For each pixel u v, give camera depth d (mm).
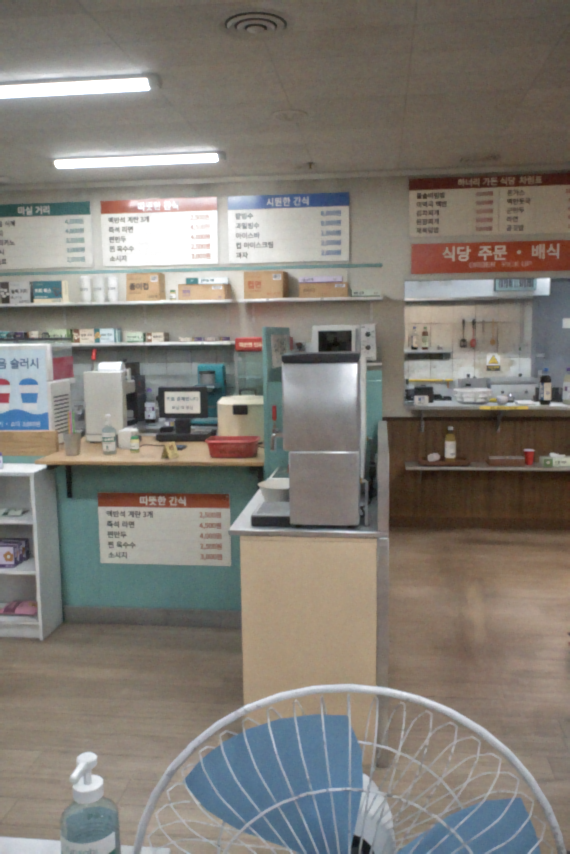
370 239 5705
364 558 2593
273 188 5741
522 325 8613
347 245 5717
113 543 3994
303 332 5853
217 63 3356
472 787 2557
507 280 7772
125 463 3658
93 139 4632
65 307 6044
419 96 3870
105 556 4009
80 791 904
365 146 4901
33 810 2466
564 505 5784
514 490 5814
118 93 3755
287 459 3545
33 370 4055
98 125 4324
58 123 4272
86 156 5070
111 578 4026
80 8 2772
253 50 3207
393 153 5106
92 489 3975
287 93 3791
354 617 2624
